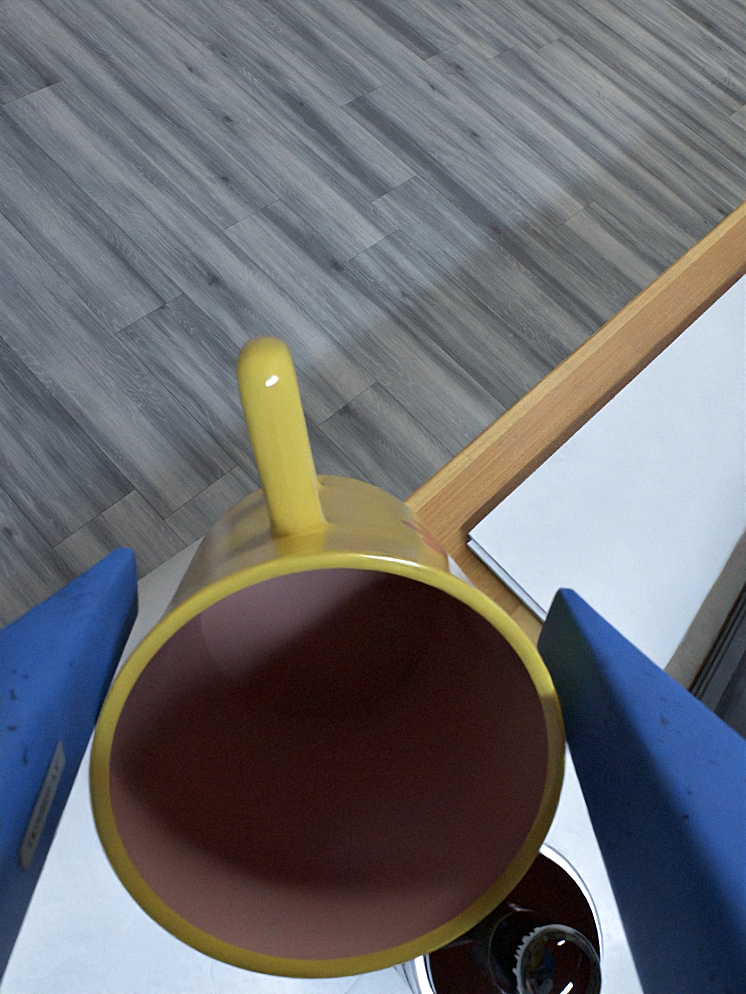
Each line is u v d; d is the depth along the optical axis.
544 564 0.394
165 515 1.302
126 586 0.124
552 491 0.415
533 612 0.392
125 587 0.123
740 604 0.385
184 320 1.489
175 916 0.121
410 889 0.139
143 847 0.123
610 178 1.945
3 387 1.349
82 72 1.744
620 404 0.452
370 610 0.206
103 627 0.111
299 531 0.130
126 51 1.805
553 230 1.813
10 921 0.081
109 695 0.110
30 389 1.358
